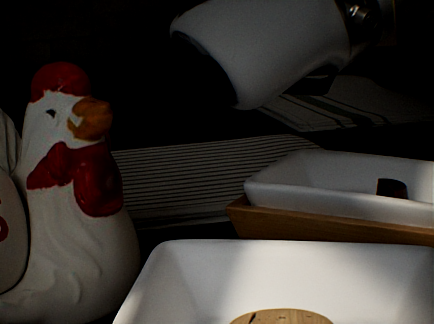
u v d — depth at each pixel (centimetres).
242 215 36.1
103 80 124.7
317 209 34.2
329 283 26.3
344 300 26.1
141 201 48.5
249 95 29.7
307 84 34.0
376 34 30.7
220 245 27.5
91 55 123.9
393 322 25.2
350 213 33.2
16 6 118.6
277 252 26.9
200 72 30.2
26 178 32.1
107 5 122.0
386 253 25.9
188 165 58.1
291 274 26.7
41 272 31.2
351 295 26.0
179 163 59.0
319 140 69.0
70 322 31.8
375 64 107.9
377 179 39.3
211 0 30.9
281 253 26.8
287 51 29.0
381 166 39.3
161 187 52.2
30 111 31.5
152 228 44.7
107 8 122.1
